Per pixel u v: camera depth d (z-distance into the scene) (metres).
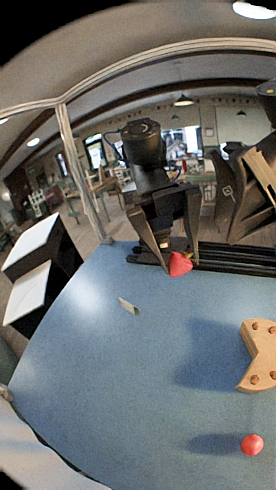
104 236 0.949
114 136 4.449
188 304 0.593
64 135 0.493
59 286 1.414
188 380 0.405
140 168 0.237
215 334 0.500
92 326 0.557
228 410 0.327
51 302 1.031
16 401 0.281
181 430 0.298
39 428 0.234
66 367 0.433
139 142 0.175
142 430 0.299
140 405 0.355
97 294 0.672
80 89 0.322
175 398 0.369
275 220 0.192
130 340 0.511
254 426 0.279
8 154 1.830
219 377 0.400
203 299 0.601
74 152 0.584
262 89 0.101
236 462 0.207
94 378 0.412
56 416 0.291
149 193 0.204
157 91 2.176
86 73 0.813
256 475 0.160
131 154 0.198
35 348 0.477
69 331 0.543
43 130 2.150
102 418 0.317
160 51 0.213
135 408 0.348
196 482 0.170
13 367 0.826
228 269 0.660
